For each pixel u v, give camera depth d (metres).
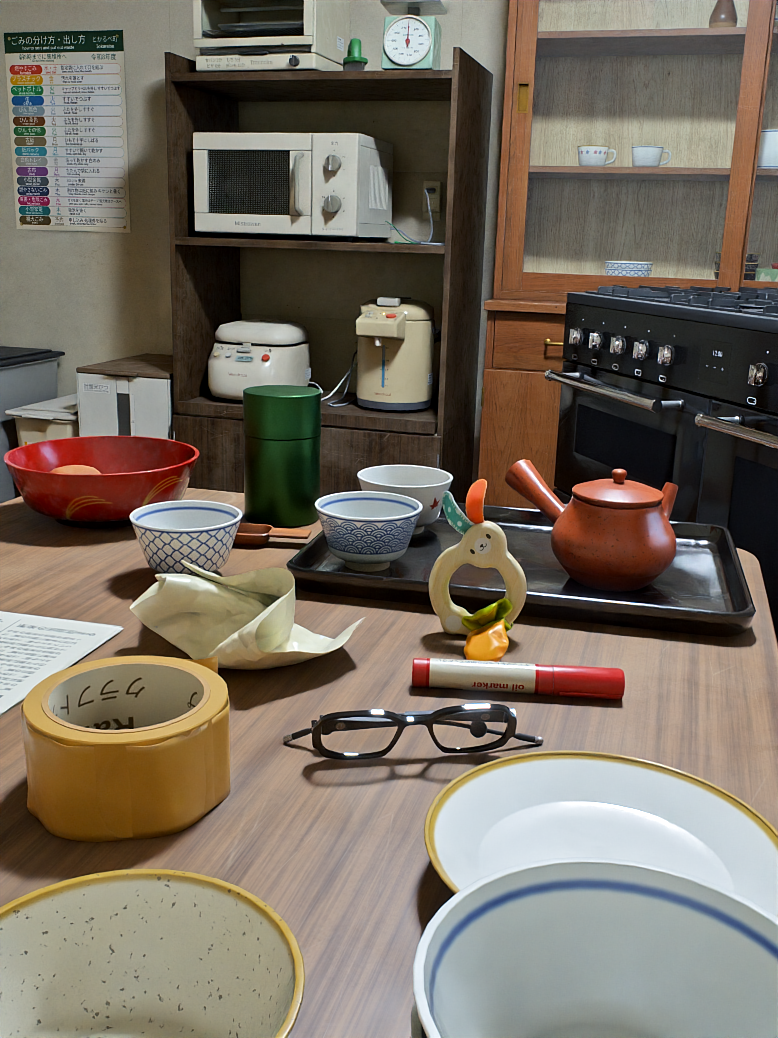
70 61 3.272
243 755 0.577
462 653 0.727
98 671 0.559
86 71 3.265
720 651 0.745
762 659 0.733
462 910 0.313
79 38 3.244
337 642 0.688
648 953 0.328
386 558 0.863
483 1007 0.311
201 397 3.065
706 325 1.625
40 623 0.752
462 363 2.920
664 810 0.511
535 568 0.899
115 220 3.366
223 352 2.968
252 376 2.916
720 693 0.675
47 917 0.360
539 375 2.671
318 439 1.024
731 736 0.617
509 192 2.670
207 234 3.028
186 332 2.964
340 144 2.680
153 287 3.392
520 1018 0.321
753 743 0.609
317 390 1.027
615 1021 0.326
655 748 0.600
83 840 0.492
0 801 0.524
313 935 0.432
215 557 0.841
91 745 0.480
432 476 1.022
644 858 0.478
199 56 2.761
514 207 2.676
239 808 0.525
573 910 0.332
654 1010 0.324
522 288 2.722
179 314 2.912
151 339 3.441
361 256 3.151
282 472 1.004
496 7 2.887
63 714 0.544
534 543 0.972
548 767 0.533
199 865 0.477
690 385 1.675
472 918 0.315
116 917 0.369
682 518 1.718
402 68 2.595
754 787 0.560
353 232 2.729
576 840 0.490
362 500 0.922
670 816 0.508
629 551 0.816
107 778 0.485
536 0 2.538
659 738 0.612
